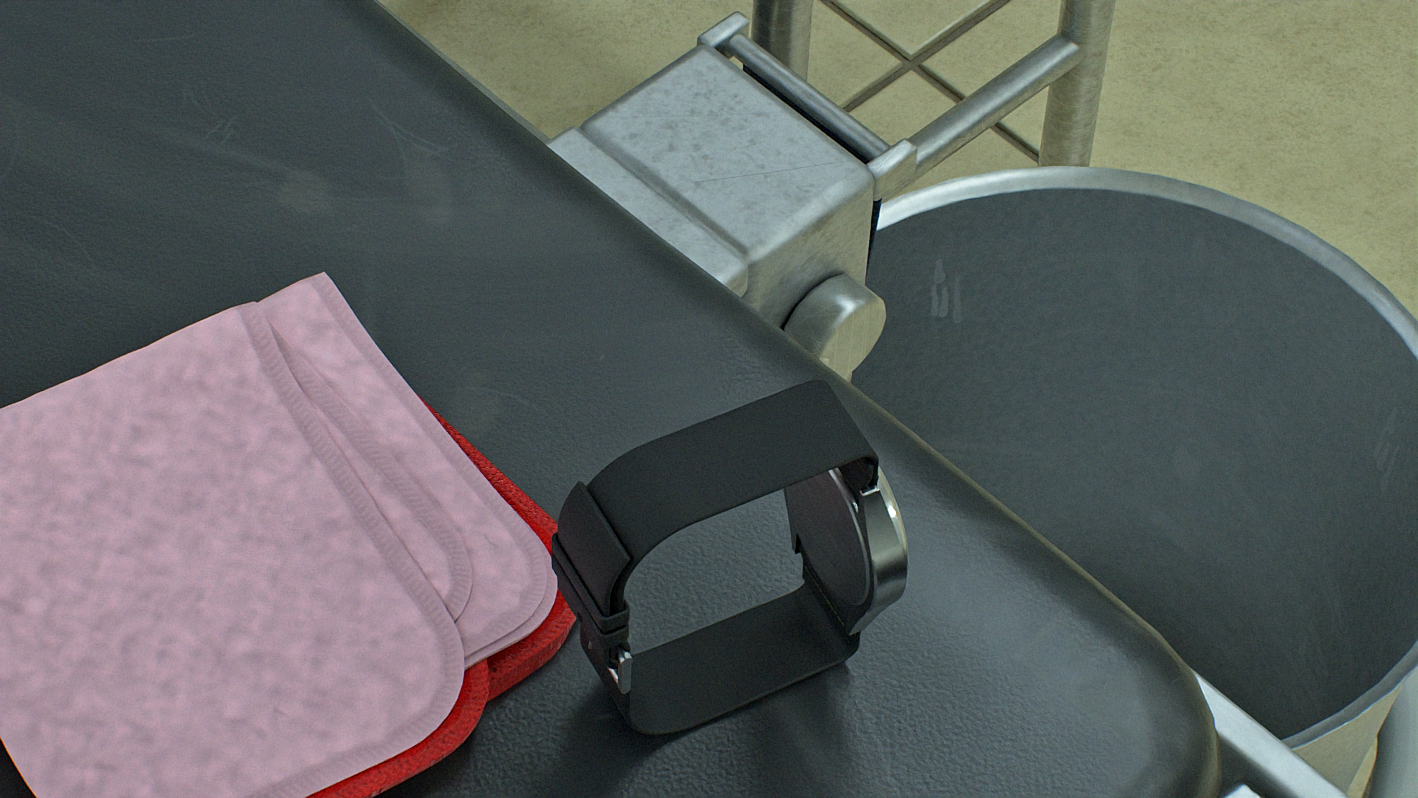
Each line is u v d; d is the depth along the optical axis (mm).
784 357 805
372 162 836
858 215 913
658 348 805
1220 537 1597
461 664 736
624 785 736
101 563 747
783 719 747
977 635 761
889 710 749
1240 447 1560
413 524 757
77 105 840
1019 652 759
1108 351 1555
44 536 750
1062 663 758
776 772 739
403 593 745
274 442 767
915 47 2033
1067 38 1835
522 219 828
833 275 922
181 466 763
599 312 811
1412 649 1363
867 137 919
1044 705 752
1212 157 1991
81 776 717
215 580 746
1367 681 1510
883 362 1533
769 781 738
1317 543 1547
